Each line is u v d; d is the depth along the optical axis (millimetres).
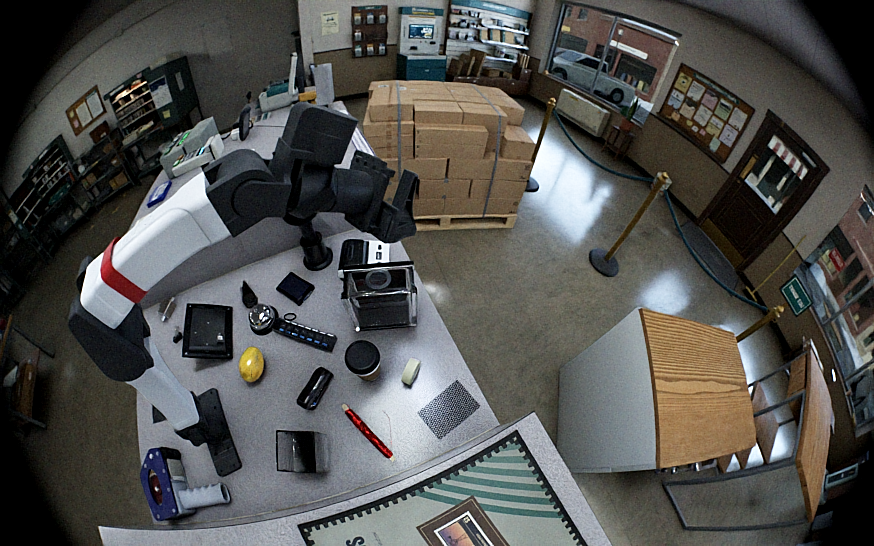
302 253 710
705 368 736
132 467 703
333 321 601
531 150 1668
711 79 1724
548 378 1494
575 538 237
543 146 3400
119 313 137
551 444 326
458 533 247
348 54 3338
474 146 1573
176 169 509
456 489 283
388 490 277
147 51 1298
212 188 166
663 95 2549
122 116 1604
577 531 244
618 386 909
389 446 458
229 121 3158
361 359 453
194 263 550
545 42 3886
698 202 2776
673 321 860
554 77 4361
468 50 4070
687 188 2872
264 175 196
